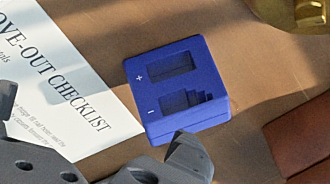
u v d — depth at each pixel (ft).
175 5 1.156
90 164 1.577
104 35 1.165
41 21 1.072
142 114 1.176
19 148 0.364
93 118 1.390
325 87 1.623
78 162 1.549
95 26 1.135
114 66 1.257
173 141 0.618
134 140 1.541
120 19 1.141
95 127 1.425
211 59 1.213
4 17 1.034
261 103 1.585
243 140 1.736
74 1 1.062
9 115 0.589
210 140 1.671
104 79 1.285
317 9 1.101
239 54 1.362
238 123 1.639
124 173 0.381
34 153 0.364
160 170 0.410
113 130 1.461
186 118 1.182
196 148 0.582
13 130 1.330
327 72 1.557
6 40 1.084
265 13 1.188
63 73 1.217
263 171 1.978
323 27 1.277
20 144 0.374
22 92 1.227
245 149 1.791
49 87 1.241
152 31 1.200
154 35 1.213
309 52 1.447
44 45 1.128
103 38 1.172
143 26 1.179
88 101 1.327
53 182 0.344
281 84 1.534
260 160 1.894
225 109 1.200
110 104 1.363
